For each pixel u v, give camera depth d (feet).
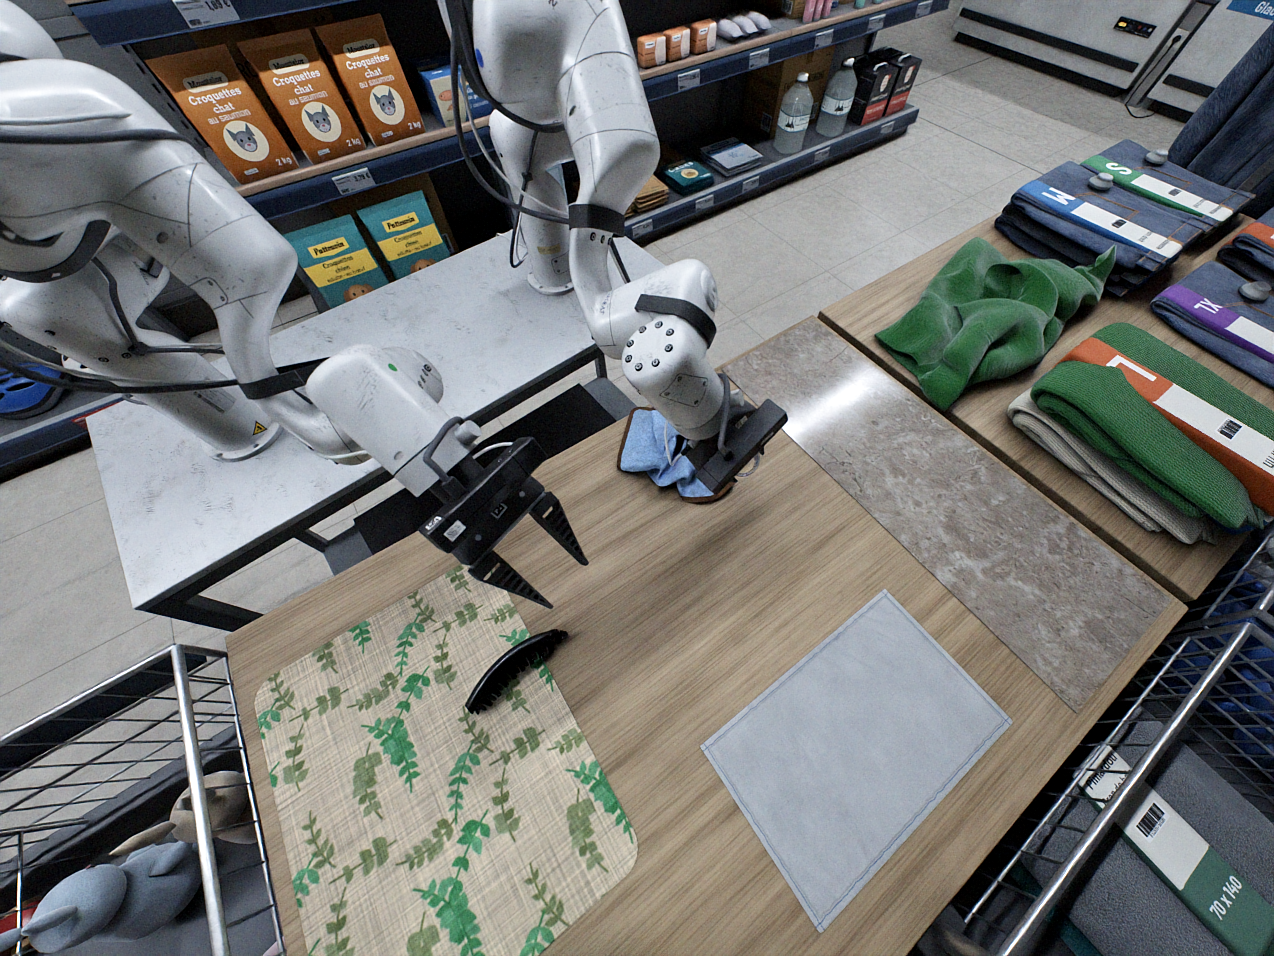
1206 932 1.886
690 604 2.148
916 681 1.974
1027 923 1.475
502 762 1.823
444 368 2.771
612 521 2.369
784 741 1.860
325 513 2.387
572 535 1.610
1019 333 2.766
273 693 1.953
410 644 2.055
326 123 4.829
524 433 4.576
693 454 1.860
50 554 5.035
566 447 4.488
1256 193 4.061
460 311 3.034
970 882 2.279
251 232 1.205
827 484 2.479
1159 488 2.205
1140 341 2.516
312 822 1.726
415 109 5.175
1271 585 2.053
